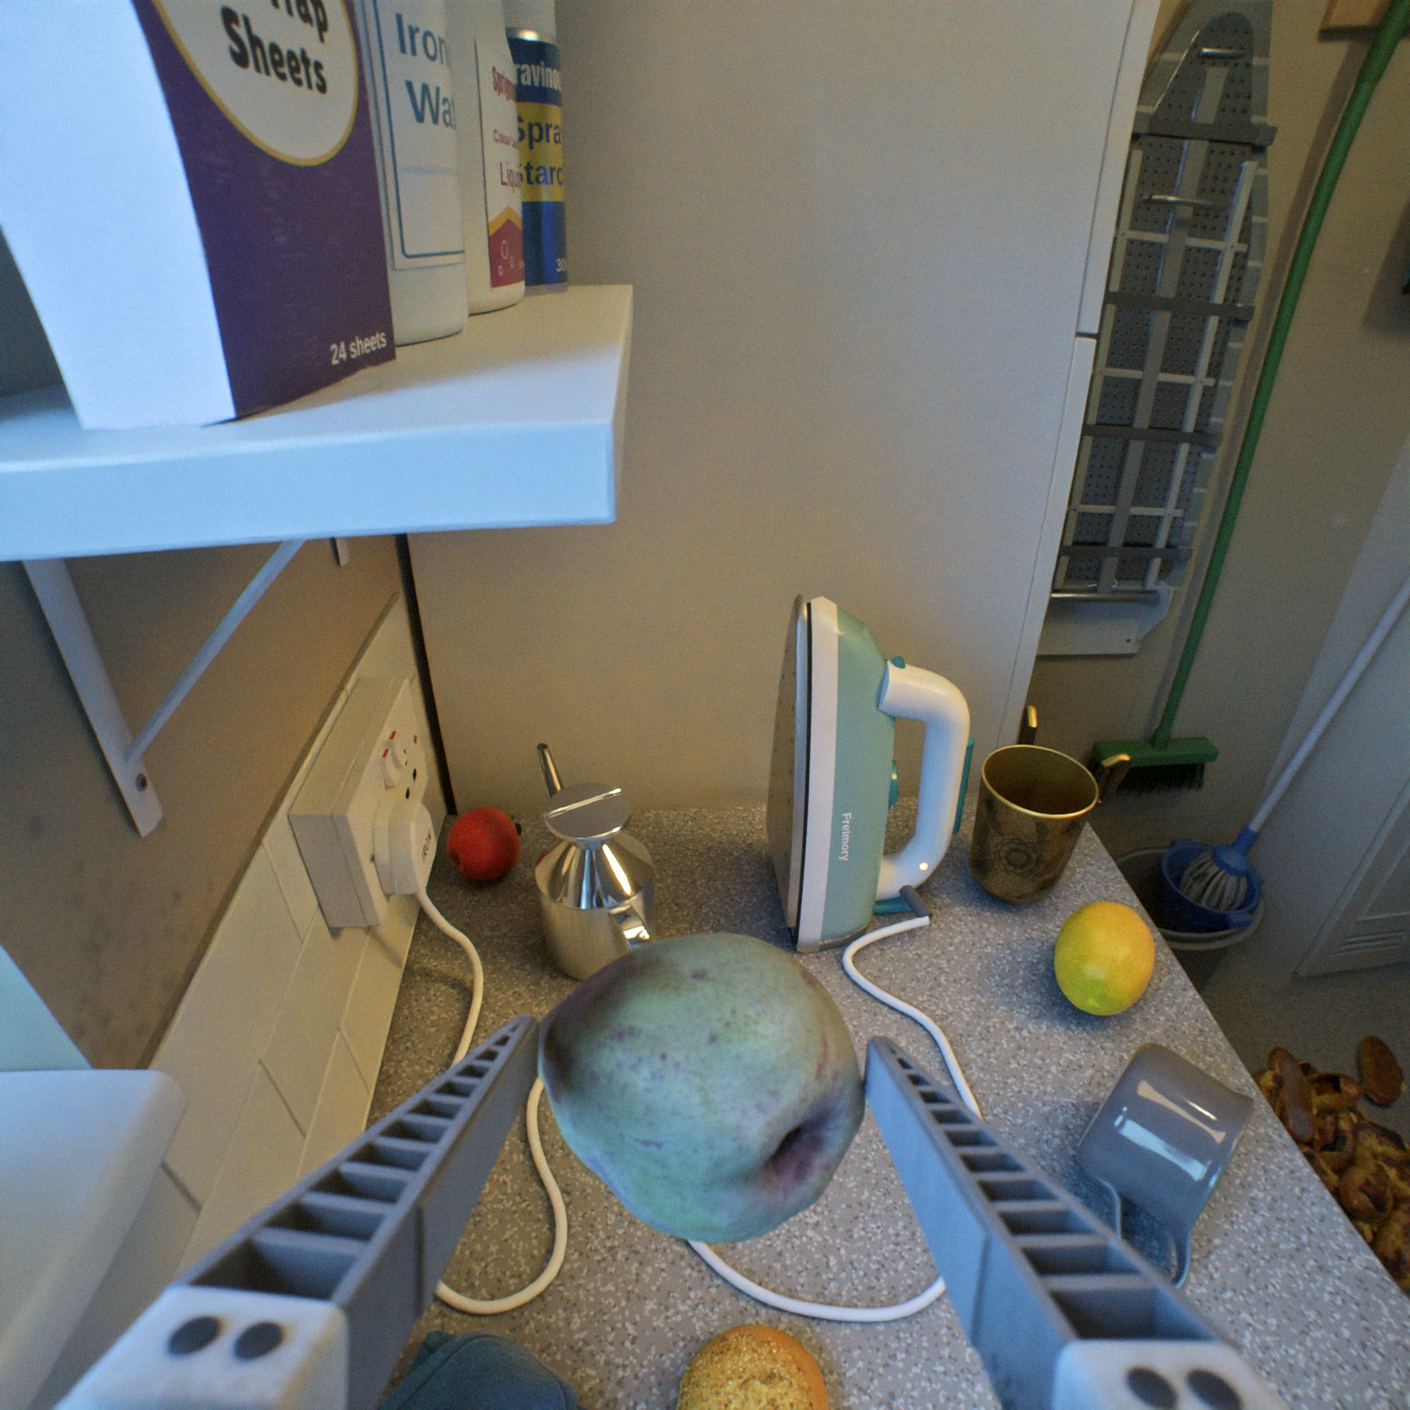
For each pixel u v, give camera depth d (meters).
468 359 0.229
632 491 0.638
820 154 0.516
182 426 0.165
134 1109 0.237
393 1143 0.112
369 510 0.159
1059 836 0.603
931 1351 0.381
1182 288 1.067
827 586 0.696
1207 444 1.188
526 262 0.432
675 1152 0.151
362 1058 0.493
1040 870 0.625
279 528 0.158
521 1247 0.427
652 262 0.548
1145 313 1.085
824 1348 0.383
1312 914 1.513
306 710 0.462
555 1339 0.385
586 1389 0.365
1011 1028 0.562
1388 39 0.910
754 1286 0.406
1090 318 0.589
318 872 0.436
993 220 0.545
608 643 0.707
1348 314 1.136
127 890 0.278
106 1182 0.217
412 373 0.210
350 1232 0.093
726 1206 0.154
